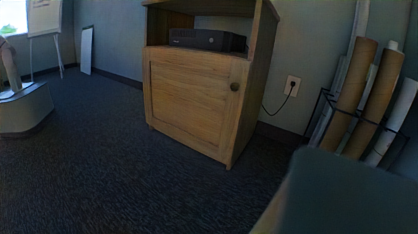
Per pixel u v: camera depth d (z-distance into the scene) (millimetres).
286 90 894
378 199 98
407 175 304
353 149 447
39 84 786
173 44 711
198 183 668
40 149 615
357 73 371
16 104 548
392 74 299
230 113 614
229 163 712
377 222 76
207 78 619
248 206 578
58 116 955
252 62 518
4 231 192
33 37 1351
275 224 179
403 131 396
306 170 146
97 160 677
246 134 842
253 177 728
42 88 785
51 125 836
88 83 1730
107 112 1126
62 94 1343
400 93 319
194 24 1045
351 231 76
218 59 557
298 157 178
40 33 1431
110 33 1629
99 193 519
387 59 303
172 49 663
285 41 798
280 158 872
